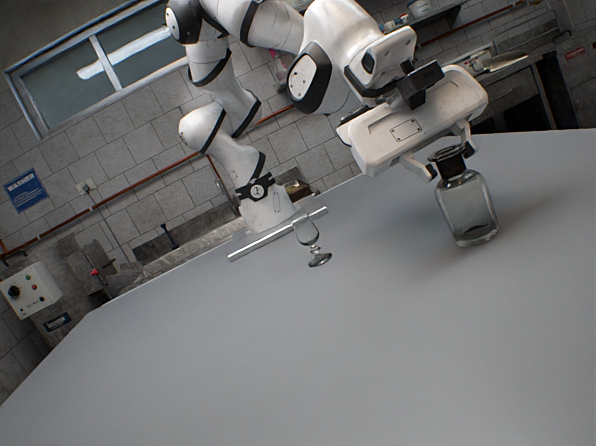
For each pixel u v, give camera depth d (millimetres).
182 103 2423
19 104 2295
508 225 516
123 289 2005
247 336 577
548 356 286
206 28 809
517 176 663
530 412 250
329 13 545
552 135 778
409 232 663
